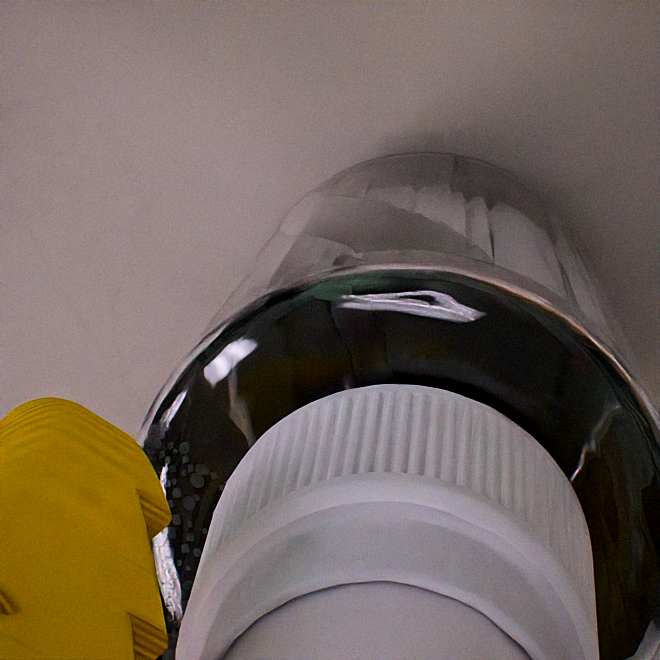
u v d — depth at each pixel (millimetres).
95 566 70
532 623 81
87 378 182
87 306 180
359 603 77
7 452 73
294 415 103
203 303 179
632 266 175
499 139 174
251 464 100
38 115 177
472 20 172
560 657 83
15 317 181
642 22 171
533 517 90
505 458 96
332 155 175
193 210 177
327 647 73
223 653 88
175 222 178
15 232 179
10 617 63
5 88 176
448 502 86
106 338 181
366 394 102
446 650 74
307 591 79
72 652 64
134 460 81
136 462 81
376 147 175
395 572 79
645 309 176
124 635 68
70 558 69
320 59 173
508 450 98
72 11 174
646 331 177
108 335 181
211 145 176
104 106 176
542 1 171
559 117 173
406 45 173
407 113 174
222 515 98
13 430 76
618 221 175
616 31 171
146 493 79
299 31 173
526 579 86
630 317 177
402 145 175
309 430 99
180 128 176
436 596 79
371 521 86
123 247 179
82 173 177
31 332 181
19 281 180
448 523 86
